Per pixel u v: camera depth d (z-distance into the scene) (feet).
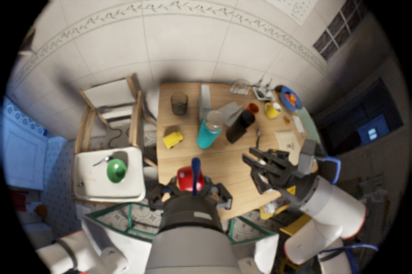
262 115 2.209
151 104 2.648
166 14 0.873
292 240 0.428
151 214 2.882
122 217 2.533
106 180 1.118
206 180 0.715
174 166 1.458
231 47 1.569
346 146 4.580
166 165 1.439
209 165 1.566
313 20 0.720
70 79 0.983
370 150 1.650
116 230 0.921
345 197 0.244
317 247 0.232
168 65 1.731
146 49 1.303
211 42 1.447
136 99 1.735
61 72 0.720
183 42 1.370
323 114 4.851
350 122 4.873
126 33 0.921
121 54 1.199
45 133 2.078
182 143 1.612
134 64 1.479
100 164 1.172
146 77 1.839
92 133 3.023
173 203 0.354
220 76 2.232
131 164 1.314
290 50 1.529
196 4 0.813
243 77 2.327
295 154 2.015
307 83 2.547
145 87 2.070
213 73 2.129
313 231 0.320
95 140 3.276
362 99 2.332
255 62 1.914
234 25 1.165
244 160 0.839
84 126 1.276
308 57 1.600
